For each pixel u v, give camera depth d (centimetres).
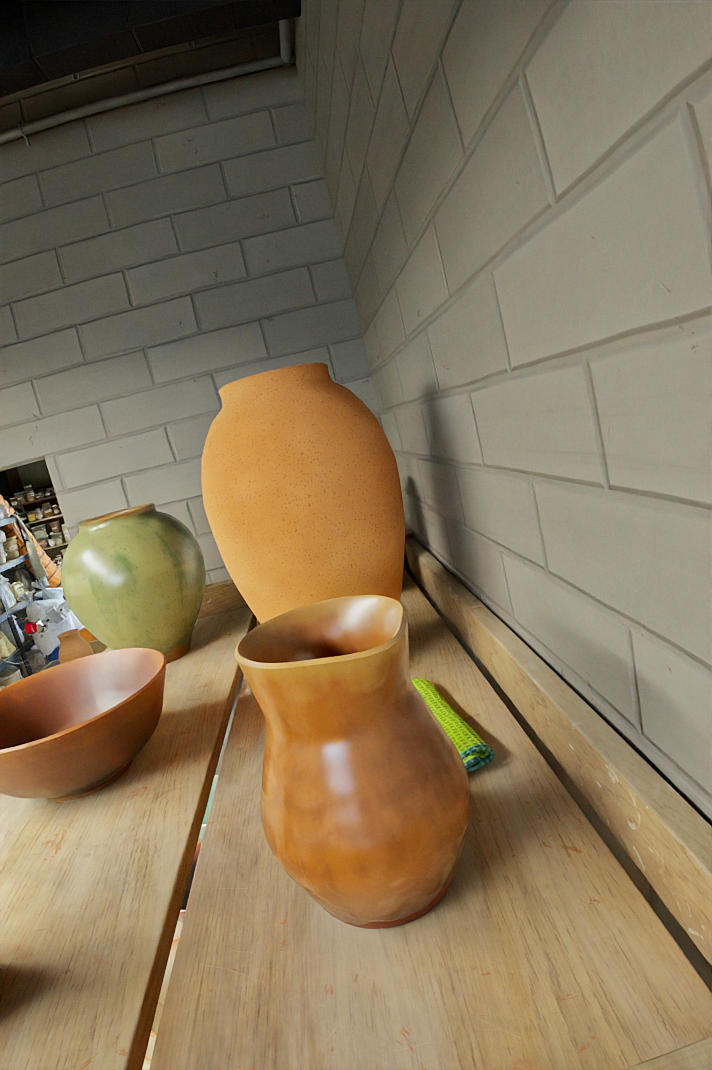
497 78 29.9
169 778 54.3
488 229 37.9
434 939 30.6
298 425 54.4
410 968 29.1
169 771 55.6
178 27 77.8
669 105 18.3
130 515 82.3
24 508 748.8
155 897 38.7
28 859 45.8
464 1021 25.4
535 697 46.5
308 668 28.1
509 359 40.6
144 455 113.3
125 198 104.4
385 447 59.6
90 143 102.0
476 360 47.9
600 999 24.6
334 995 28.5
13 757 46.3
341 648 37.3
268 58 98.8
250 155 104.3
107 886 40.7
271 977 30.4
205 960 32.4
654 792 30.4
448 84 36.8
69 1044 27.9
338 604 37.2
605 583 34.4
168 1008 29.5
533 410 38.8
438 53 36.7
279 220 106.8
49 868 44.1
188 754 58.1
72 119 100.1
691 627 26.3
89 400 110.8
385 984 28.5
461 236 43.4
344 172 84.2
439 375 61.1
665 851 28.3
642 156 20.7
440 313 54.7
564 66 23.5
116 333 108.9
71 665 66.7
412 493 98.8
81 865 43.8
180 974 31.7
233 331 110.1
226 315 109.4
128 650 66.1
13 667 610.2
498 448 48.0
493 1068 22.8
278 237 107.4
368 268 86.1
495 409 46.3
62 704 65.3
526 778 42.2
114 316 108.3
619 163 22.3
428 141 44.3
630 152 21.3
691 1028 21.8
